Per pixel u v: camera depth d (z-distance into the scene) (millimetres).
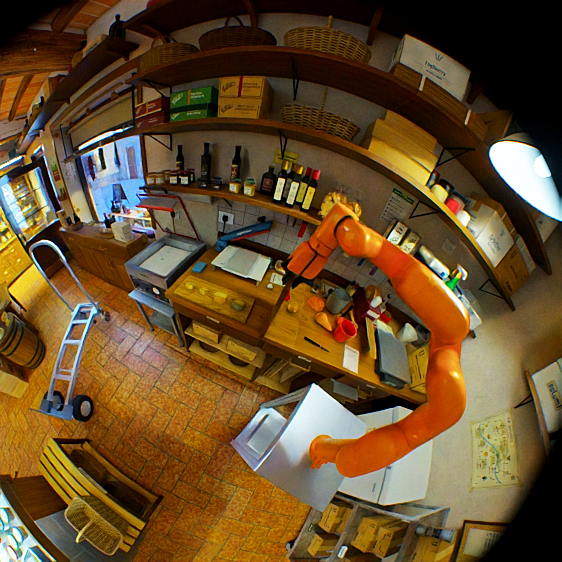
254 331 790
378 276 845
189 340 1487
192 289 895
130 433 1106
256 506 825
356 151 318
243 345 1088
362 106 228
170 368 1512
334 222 301
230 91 309
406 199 444
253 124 396
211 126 504
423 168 207
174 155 818
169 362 1548
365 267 860
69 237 1609
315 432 525
